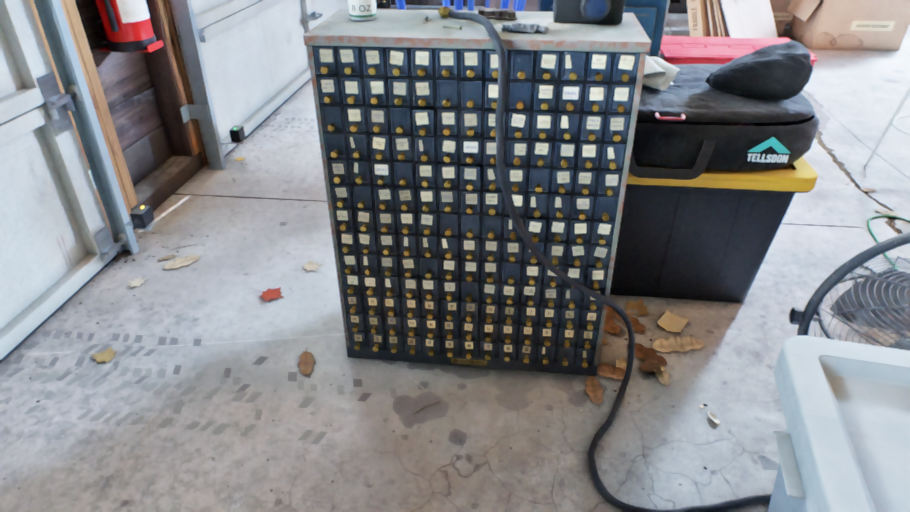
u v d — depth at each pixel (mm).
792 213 2218
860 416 855
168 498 1235
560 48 1113
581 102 1169
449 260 1389
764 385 1487
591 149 1211
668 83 1591
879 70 3739
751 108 1494
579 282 1380
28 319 1651
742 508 1204
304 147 2786
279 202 2328
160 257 2004
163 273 1925
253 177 2519
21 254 1660
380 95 1206
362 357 1580
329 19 1274
